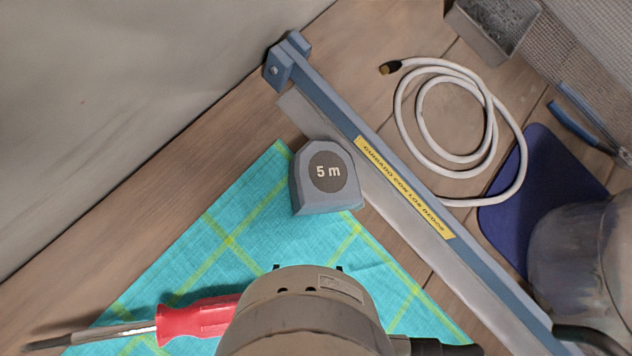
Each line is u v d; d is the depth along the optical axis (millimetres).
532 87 524
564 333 357
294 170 347
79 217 320
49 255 300
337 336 117
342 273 186
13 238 261
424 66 465
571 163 501
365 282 372
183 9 228
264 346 111
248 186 362
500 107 486
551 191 477
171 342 307
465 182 445
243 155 371
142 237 324
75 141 236
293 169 352
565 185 487
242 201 357
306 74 365
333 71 430
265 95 396
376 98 438
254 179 366
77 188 281
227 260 338
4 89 166
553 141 502
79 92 206
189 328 292
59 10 160
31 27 155
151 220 330
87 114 226
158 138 335
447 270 402
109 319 299
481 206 437
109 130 259
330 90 367
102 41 192
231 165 365
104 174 300
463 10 479
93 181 294
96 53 195
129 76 233
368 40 458
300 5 382
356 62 443
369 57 451
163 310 291
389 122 434
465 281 404
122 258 315
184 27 243
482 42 491
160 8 210
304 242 364
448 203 419
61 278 298
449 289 401
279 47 358
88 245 310
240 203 355
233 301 307
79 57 188
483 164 451
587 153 522
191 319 292
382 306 371
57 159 235
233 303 304
